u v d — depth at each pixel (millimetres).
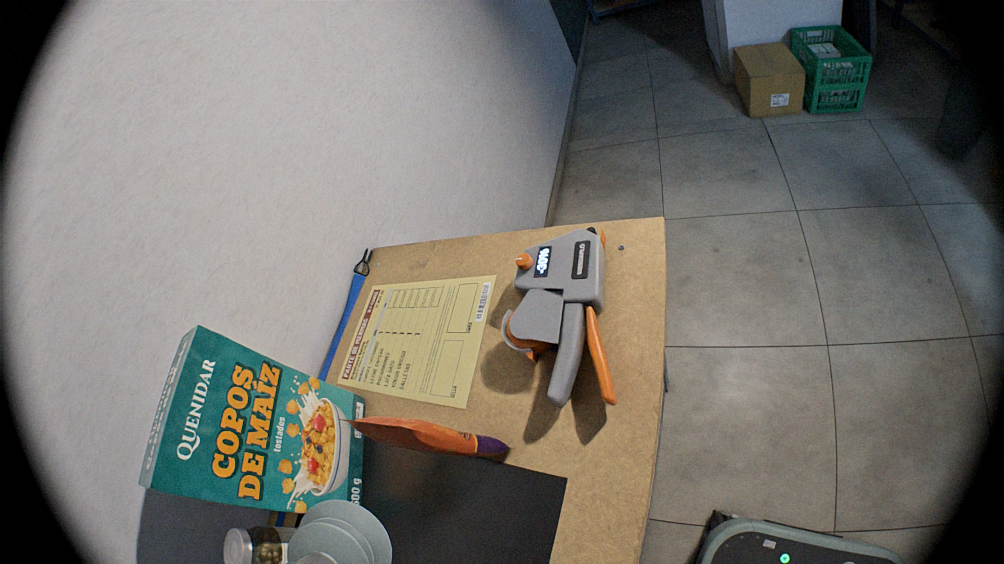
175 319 391
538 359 424
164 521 312
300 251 599
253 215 515
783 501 702
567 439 352
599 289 398
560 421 367
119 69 288
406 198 860
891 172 962
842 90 1151
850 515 572
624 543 265
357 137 720
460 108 1078
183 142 397
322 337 633
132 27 288
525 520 318
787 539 502
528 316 413
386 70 789
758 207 1238
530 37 1655
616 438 329
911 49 1119
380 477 424
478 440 318
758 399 900
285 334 562
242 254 497
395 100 822
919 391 611
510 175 1369
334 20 635
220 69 435
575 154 1955
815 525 614
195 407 267
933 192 816
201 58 401
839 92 1172
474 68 1159
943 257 713
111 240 309
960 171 758
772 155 1322
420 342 530
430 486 387
